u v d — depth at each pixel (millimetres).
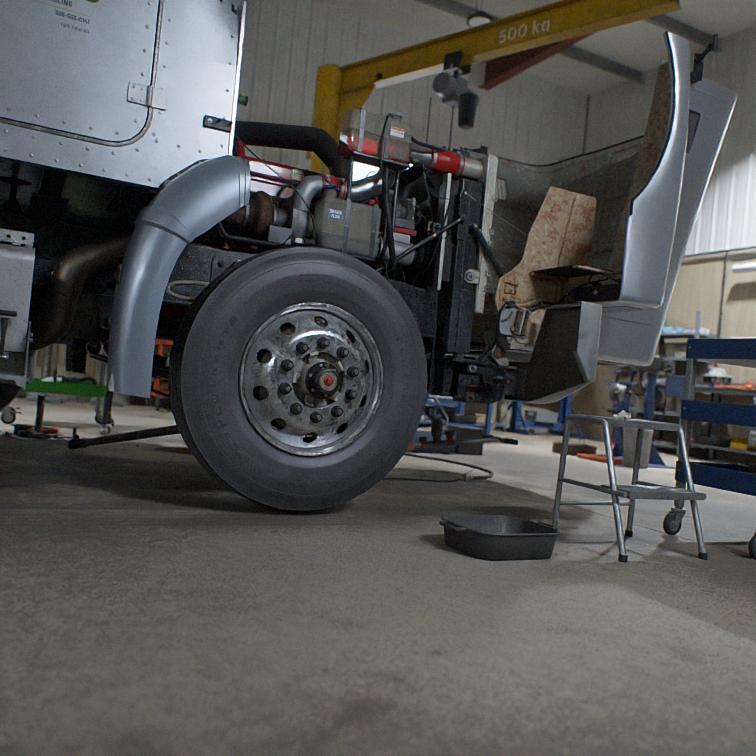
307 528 2638
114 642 1414
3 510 2457
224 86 2768
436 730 1179
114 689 1214
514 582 2158
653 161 3848
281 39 9378
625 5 5296
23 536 2144
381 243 3654
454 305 3774
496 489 4211
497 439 4438
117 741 1051
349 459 2902
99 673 1270
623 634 1767
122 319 2436
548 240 3880
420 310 3815
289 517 2808
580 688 1408
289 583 1925
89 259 2912
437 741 1143
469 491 4019
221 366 2658
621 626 1829
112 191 3354
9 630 1423
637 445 3094
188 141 2715
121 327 2434
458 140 10623
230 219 3341
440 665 1457
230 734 1102
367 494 3564
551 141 11375
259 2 9233
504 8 9240
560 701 1339
